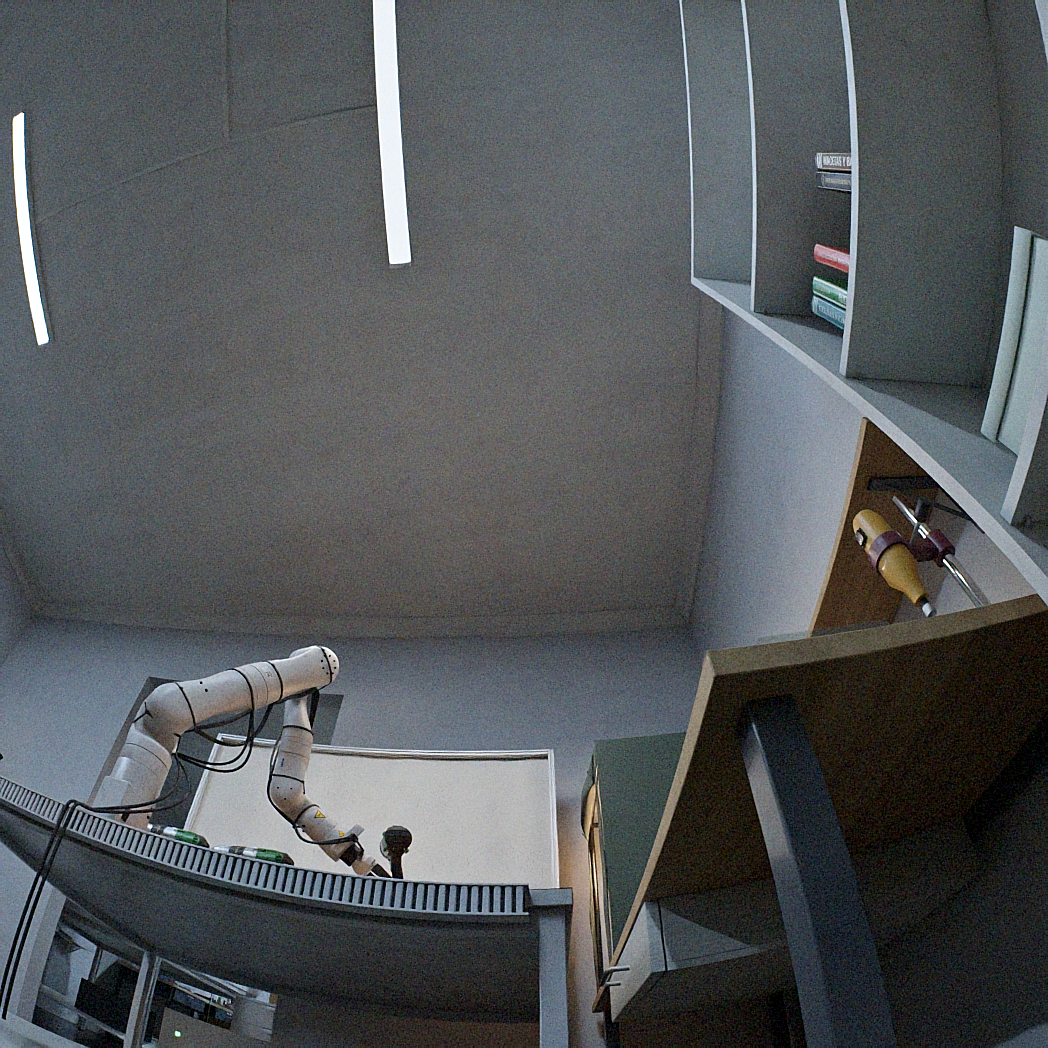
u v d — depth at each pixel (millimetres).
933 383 678
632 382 2207
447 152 1762
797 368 1423
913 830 578
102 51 1342
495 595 2730
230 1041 577
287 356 2141
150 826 1014
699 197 1213
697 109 1095
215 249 1898
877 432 784
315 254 1939
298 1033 1107
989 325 621
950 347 646
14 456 2329
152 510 2504
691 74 1047
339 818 1698
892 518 865
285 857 1004
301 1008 1194
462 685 2505
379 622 2803
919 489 835
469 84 1628
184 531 2565
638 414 2274
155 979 1516
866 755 446
